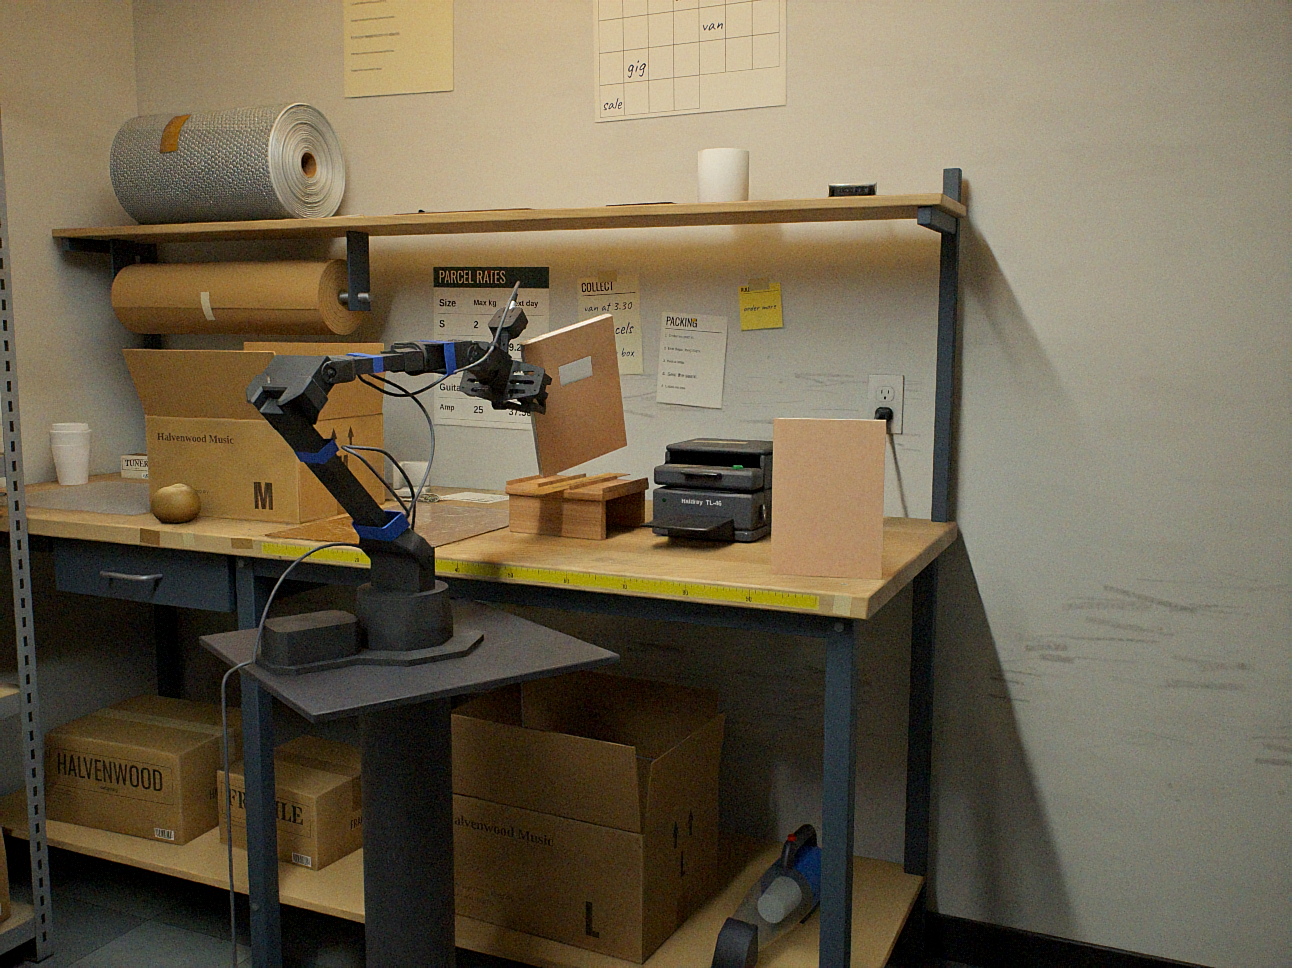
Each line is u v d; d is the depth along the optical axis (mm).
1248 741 2168
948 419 2268
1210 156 2083
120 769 2521
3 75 2703
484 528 2185
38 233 2808
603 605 1886
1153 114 2112
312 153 2660
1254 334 2088
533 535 2134
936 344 2310
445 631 1648
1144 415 2175
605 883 2047
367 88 2761
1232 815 2193
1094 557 2238
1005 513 2294
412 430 2824
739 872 2380
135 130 2708
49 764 2597
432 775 1647
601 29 2512
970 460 2309
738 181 2223
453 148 2691
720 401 2499
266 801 2233
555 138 2586
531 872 2115
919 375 2330
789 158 2384
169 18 2974
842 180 2347
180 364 2250
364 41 2749
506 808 2124
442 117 2693
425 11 2676
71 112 2872
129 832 2536
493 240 2677
